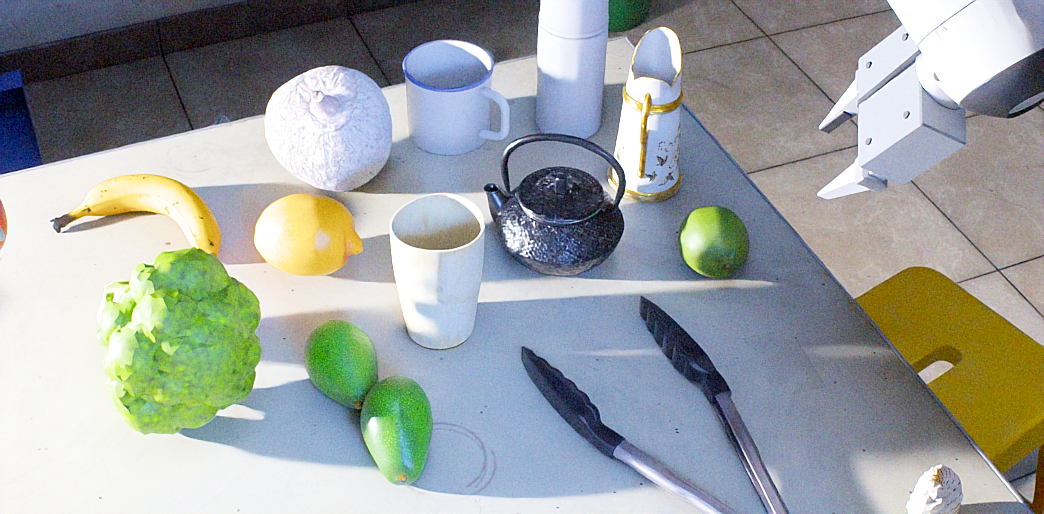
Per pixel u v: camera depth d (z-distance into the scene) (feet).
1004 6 2.741
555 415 3.814
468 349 3.994
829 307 4.160
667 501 3.600
